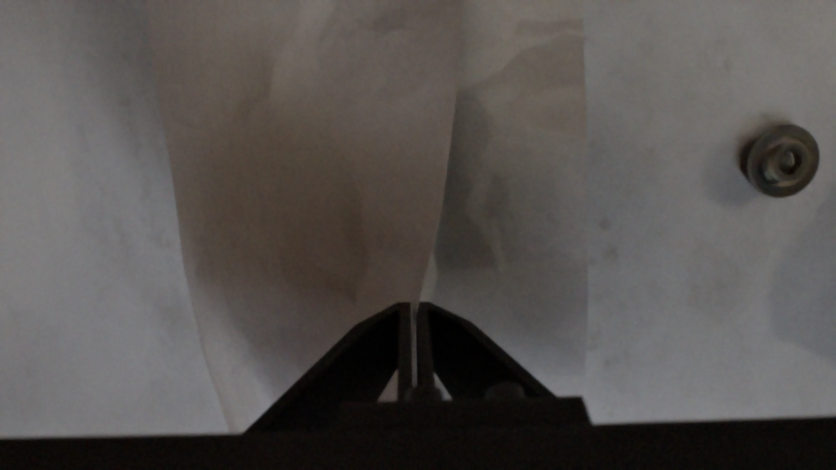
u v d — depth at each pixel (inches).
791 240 8.21
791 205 8.10
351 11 4.95
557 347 6.56
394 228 4.55
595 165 7.87
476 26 6.19
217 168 5.95
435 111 4.25
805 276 8.34
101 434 8.45
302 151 5.33
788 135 7.49
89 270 7.91
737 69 7.66
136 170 7.64
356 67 4.88
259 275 6.08
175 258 7.92
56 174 7.61
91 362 8.20
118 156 7.59
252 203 5.82
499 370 3.52
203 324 6.84
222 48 5.65
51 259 7.85
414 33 4.52
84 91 7.40
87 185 7.66
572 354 6.67
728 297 8.36
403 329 3.66
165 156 7.61
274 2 5.35
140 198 7.72
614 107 7.71
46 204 7.69
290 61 5.31
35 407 8.31
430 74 4.34
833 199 8.11
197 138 6.00
